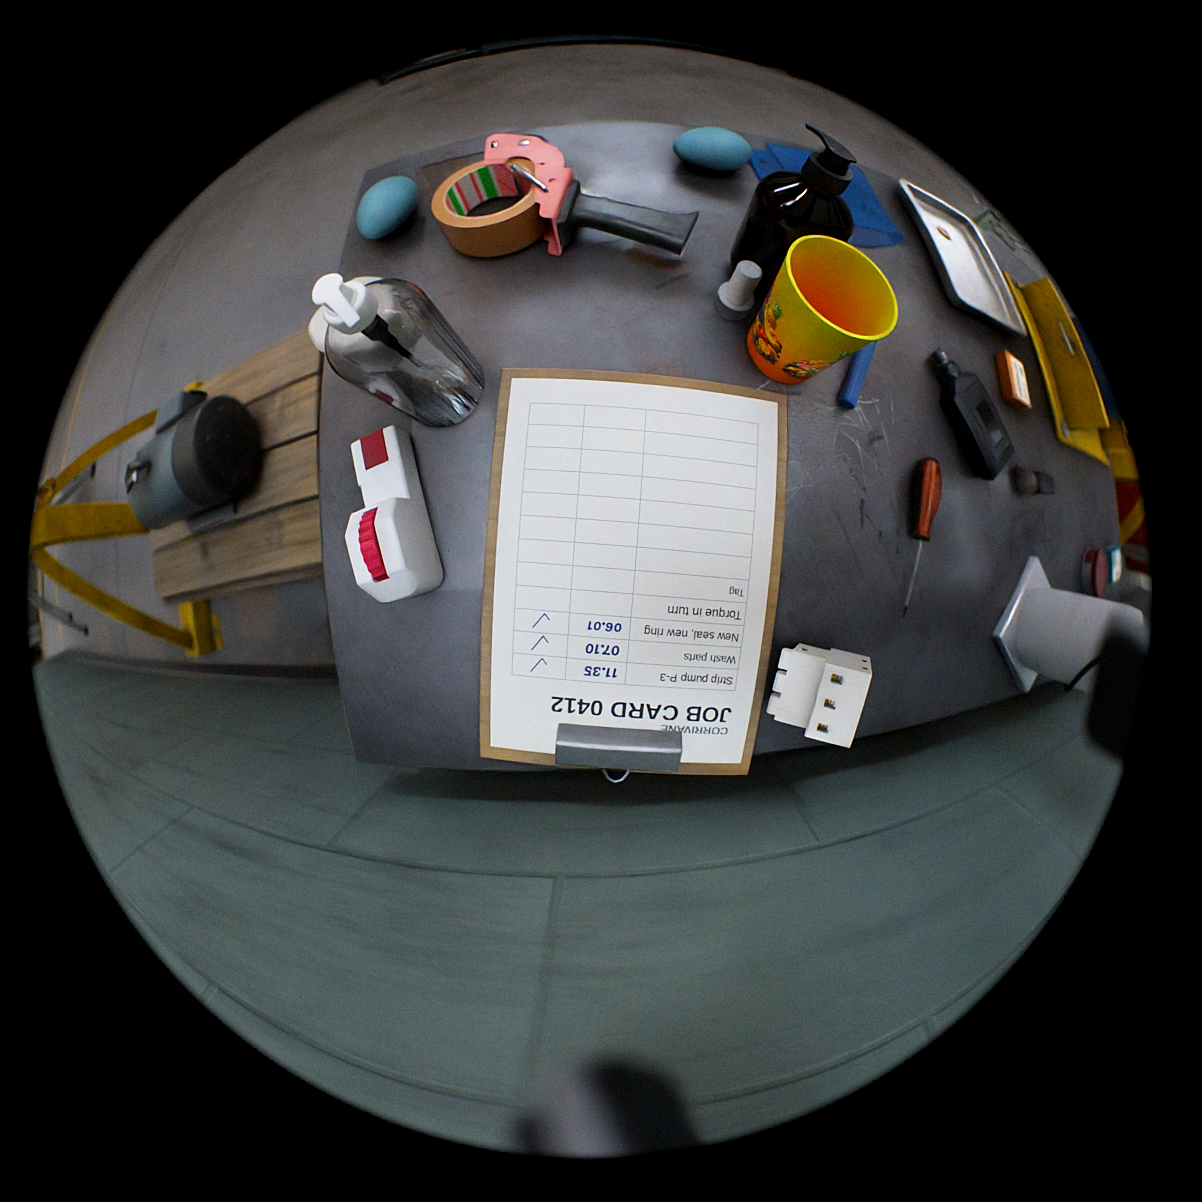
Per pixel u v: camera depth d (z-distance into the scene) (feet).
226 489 1.649
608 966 0.741
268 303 3.009
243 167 2.560
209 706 2.326
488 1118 0.295
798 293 0.671
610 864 1.119
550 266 1.067
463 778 1.659
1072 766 0.816
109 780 1.037
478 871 1.094
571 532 1.139
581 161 1.002
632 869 1.089
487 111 2.627
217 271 2.938
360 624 1.211
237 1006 0.355
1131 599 2.397
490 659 1.192
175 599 2.161
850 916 0.741
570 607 1.162
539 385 1.097
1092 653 0.652
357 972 0.648
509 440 1.118
